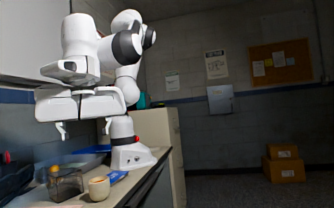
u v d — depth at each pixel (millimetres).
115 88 445
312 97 2281
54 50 1053
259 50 2411
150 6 2352
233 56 2495
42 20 990
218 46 2541
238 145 2455
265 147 2383
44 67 364
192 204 1780
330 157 2223
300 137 2299
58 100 397
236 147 2460
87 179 679
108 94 443
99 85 1504
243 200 1749
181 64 2644
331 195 1654
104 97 440
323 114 2251
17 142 803
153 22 2748
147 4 2301
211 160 2525
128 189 552
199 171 2548
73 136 1148
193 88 2600
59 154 1024
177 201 1293
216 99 2447
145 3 2275
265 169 2215
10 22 815
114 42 464
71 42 409
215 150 2516
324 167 2229
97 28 1561
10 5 822
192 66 2610
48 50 1011
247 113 2441
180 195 1425
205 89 2565
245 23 2475
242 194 1869
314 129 2268
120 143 777
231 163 2468
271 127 2374
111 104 441
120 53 467
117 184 600
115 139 781
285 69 2340
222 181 2258
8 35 801
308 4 2314
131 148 786
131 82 791
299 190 1815
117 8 2009
